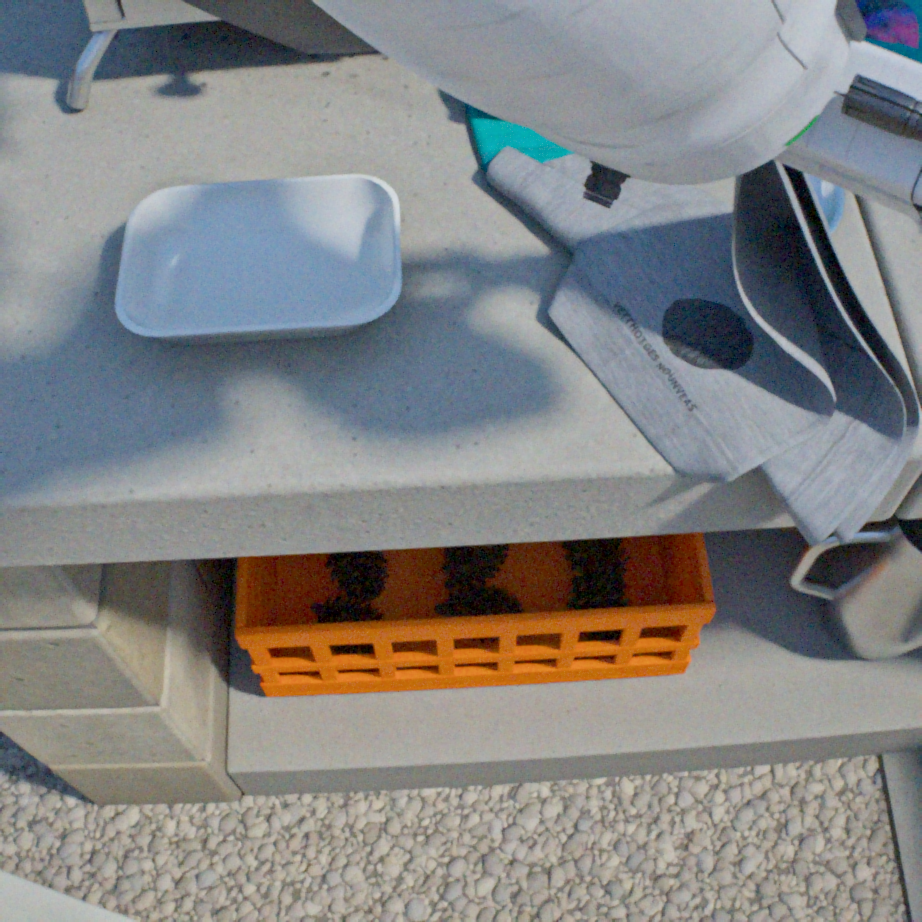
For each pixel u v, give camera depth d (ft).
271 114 1.958
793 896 3.505
